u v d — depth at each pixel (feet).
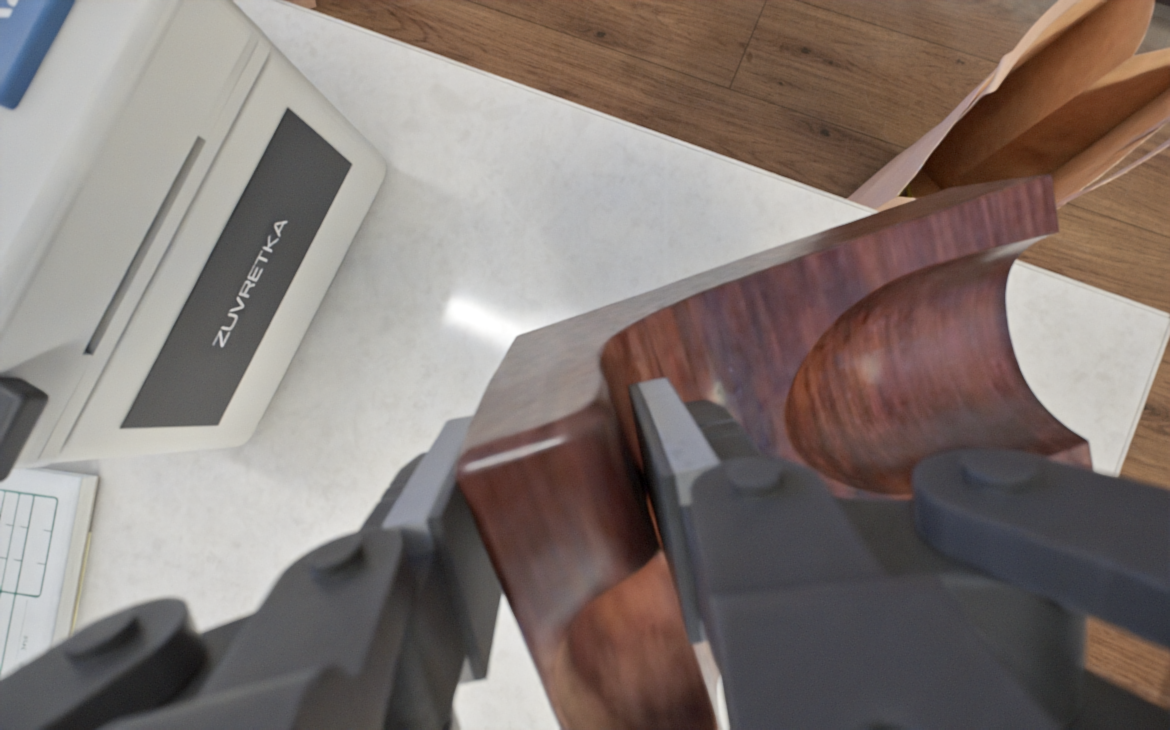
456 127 0.725
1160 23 3.002
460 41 3.384
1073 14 1.775
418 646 0.174
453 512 0.213
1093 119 2.030
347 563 0.167
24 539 0.700
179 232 0.467
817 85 3.149
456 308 0.702
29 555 0.697
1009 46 3.067
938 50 3.102
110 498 0.722
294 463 0.703
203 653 0.166
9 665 0.686
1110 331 0.626
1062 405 0.624
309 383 0.711
